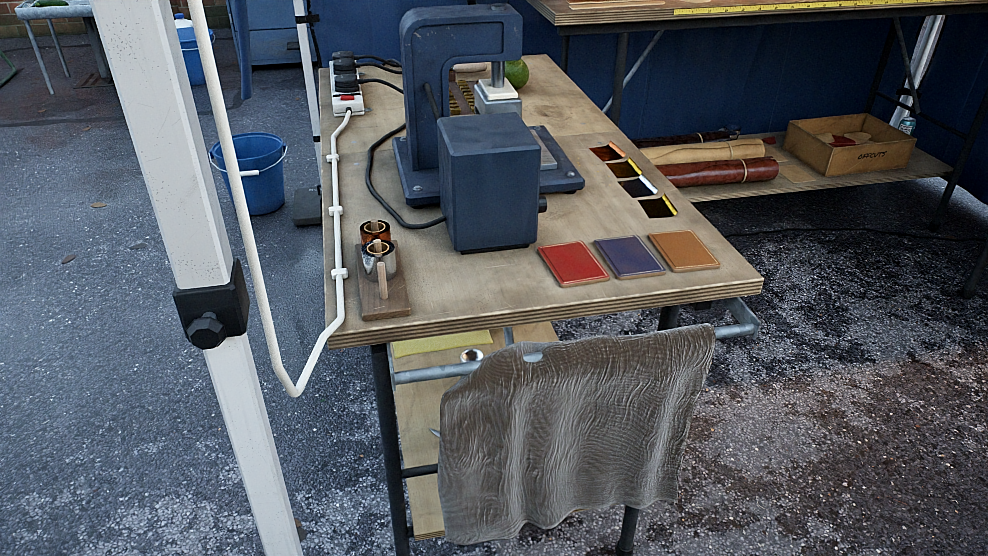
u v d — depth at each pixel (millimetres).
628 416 926
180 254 477
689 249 969
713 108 2813
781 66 2772
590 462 984
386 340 846
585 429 946
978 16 2606
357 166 1210
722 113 2833
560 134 1331
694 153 2387
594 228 1030
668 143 2490
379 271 836
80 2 3838
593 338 858
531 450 918
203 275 490
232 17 3933
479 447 876
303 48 2324
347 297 884
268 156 2522
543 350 851
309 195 2706
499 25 1026
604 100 2694
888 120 3022
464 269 938
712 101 2793
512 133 926
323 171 1194
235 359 540
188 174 447
